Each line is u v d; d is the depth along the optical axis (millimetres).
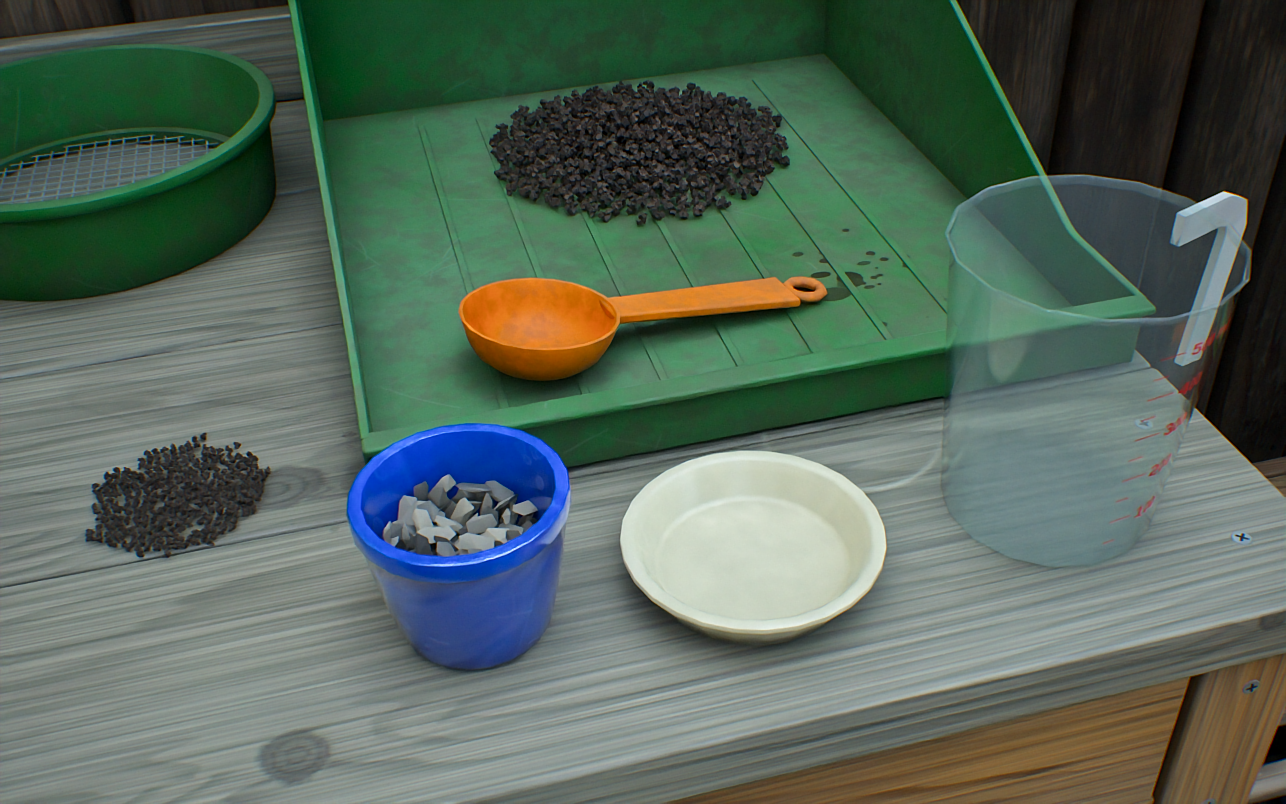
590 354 551
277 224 702
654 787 424
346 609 471
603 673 443
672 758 417
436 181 724
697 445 540
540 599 433
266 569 488
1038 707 453
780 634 435
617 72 825
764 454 503
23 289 640
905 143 746
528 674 444
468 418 501
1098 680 453
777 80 822
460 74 799
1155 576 472
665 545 485
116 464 542
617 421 519
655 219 683
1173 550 482
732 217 683
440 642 430
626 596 472
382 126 785
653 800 428
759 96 804
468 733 424
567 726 425
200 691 442
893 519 500
